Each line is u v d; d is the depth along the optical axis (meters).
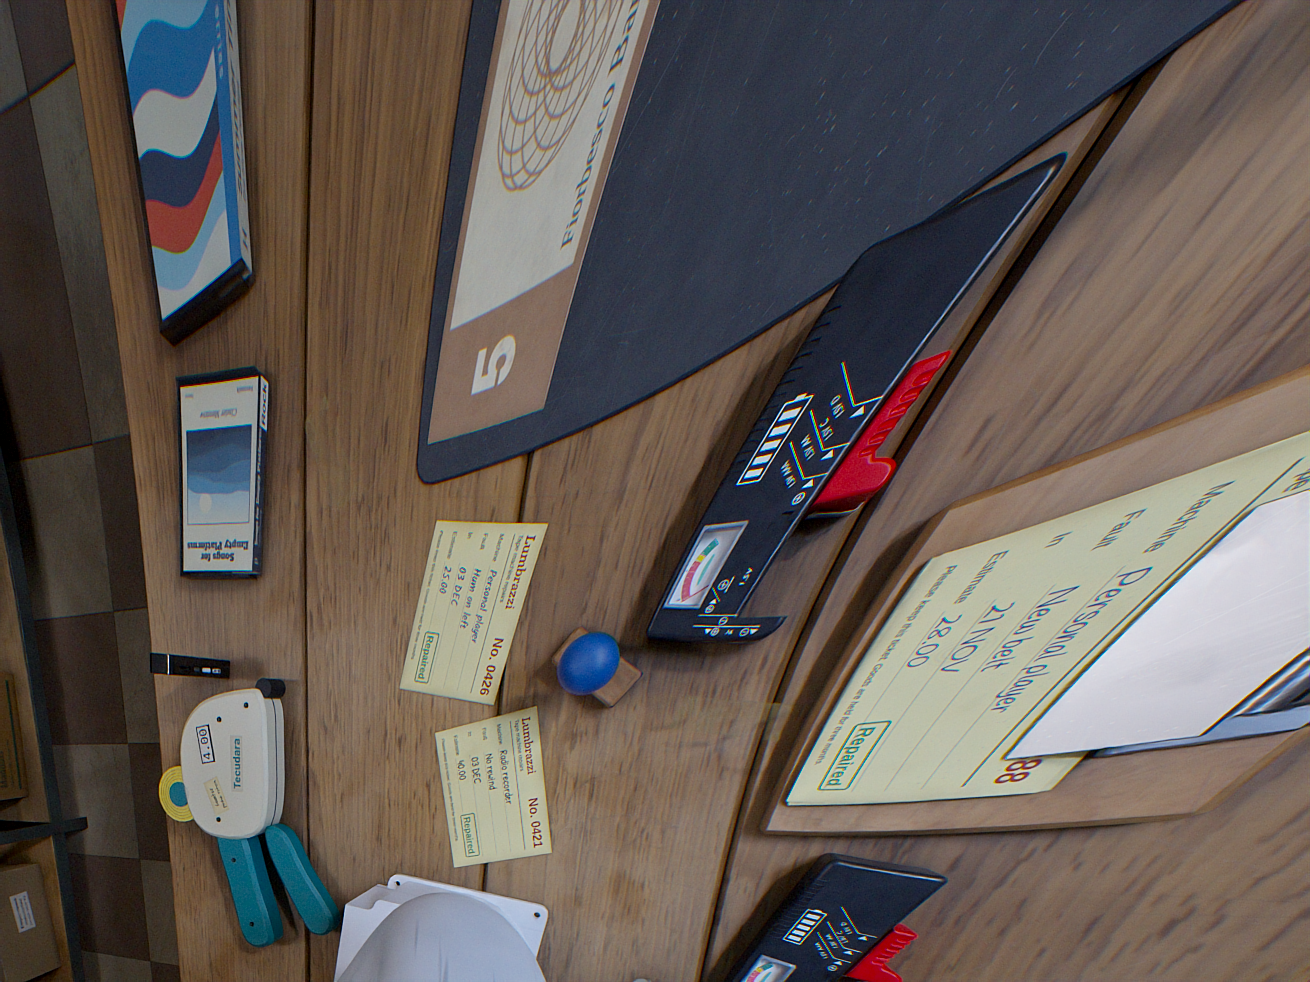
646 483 0.441
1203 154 0.386
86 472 1.635
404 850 0.578
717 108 0.417
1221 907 0.422
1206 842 0.417
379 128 0.471
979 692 0.404
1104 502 0.387
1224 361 0.389
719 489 0.412
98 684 1.804
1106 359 0.394
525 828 0.526
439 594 0.504
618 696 0.460
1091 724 0.395
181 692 0.631
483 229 0.452
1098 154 0.391
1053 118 0.391
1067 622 0.394
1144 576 0.388
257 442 0.522
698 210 0.420
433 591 0.505
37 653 1.744
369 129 0.473
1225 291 0.387
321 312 0.497
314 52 0.481
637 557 0.450
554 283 0.442
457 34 0.453
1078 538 0.389
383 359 0.485
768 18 0.411
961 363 0.402
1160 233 0.389
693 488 0.434
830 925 0.443
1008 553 0.393
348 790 0.584
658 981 0.518
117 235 0.549
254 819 0.596
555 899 0.533
